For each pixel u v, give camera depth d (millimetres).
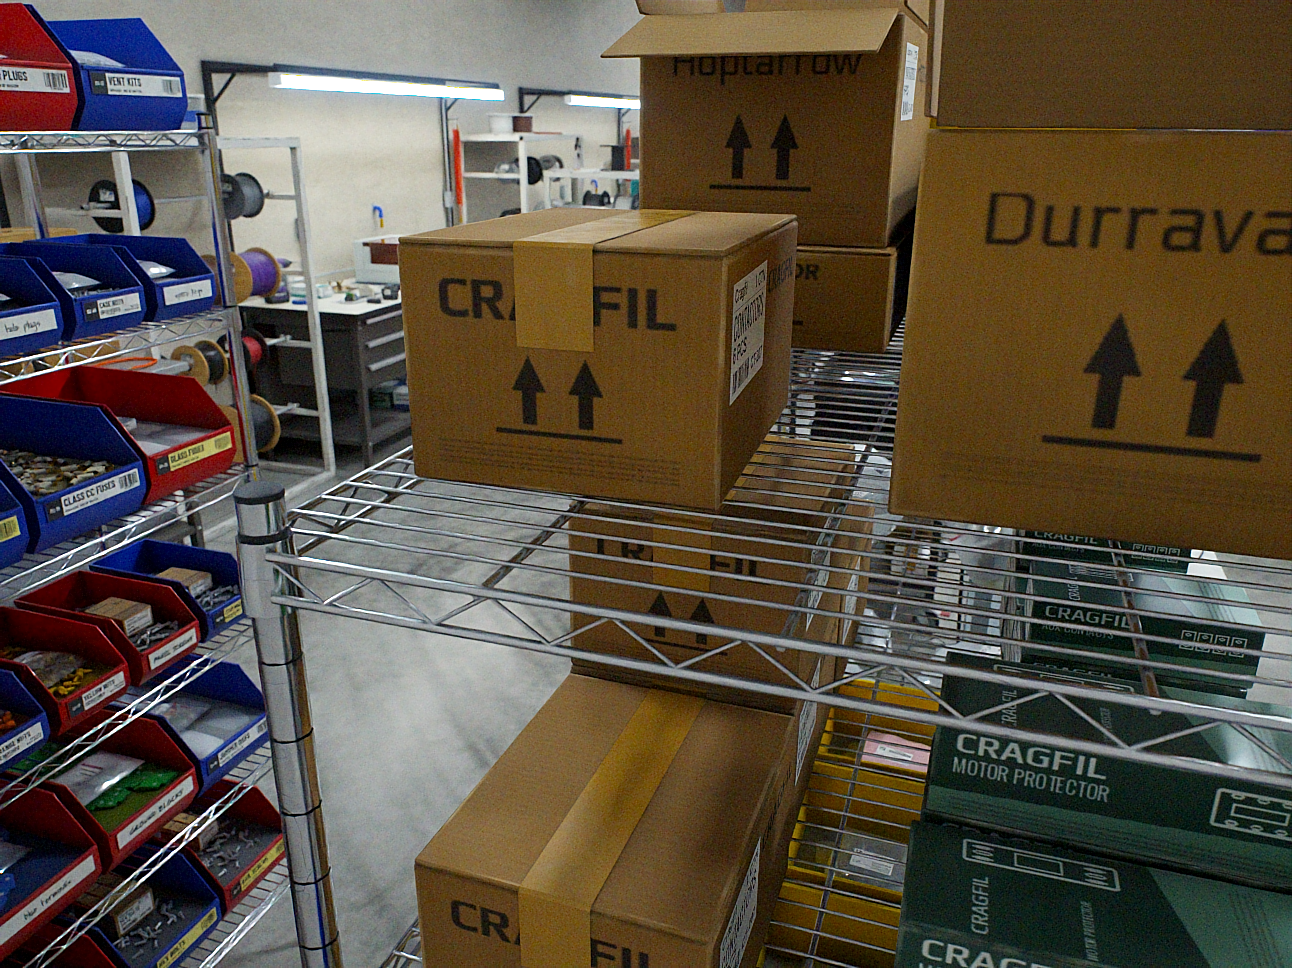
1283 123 459
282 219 5679
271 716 569
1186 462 522
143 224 4235
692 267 541
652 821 675
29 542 1541
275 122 5532
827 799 1337
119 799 1826
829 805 1339
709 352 553
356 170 6274
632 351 566
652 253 546
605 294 560
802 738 867
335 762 3010
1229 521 525
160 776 1888
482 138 7182
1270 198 472
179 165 4925
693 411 568
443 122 7100
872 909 1084
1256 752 567
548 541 4622
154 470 1730
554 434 598
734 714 798
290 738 573
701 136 1009
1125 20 437
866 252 969
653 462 585
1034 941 519
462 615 3918
